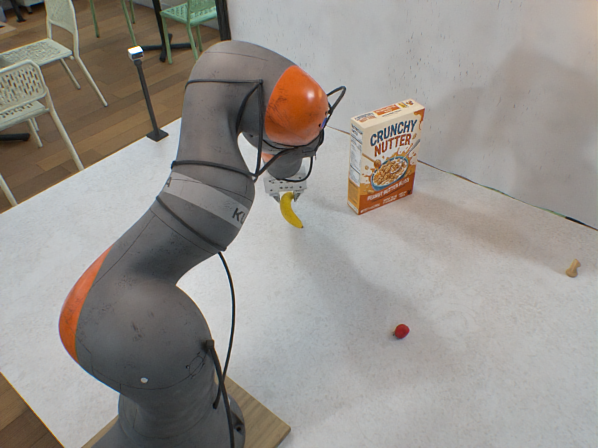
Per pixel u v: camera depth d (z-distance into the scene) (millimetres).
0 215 1560
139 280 716
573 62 1213
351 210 1511
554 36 1214
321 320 1210
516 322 1184
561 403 1031
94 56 4448
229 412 718
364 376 1094
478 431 994
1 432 1876
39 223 1524
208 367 732
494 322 1186
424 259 1348
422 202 1526
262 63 743
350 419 1022
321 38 1680
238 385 1070
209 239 725
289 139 785
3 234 1492
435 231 1428
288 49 1813
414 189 1575
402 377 1088
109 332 663
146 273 729
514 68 1315
